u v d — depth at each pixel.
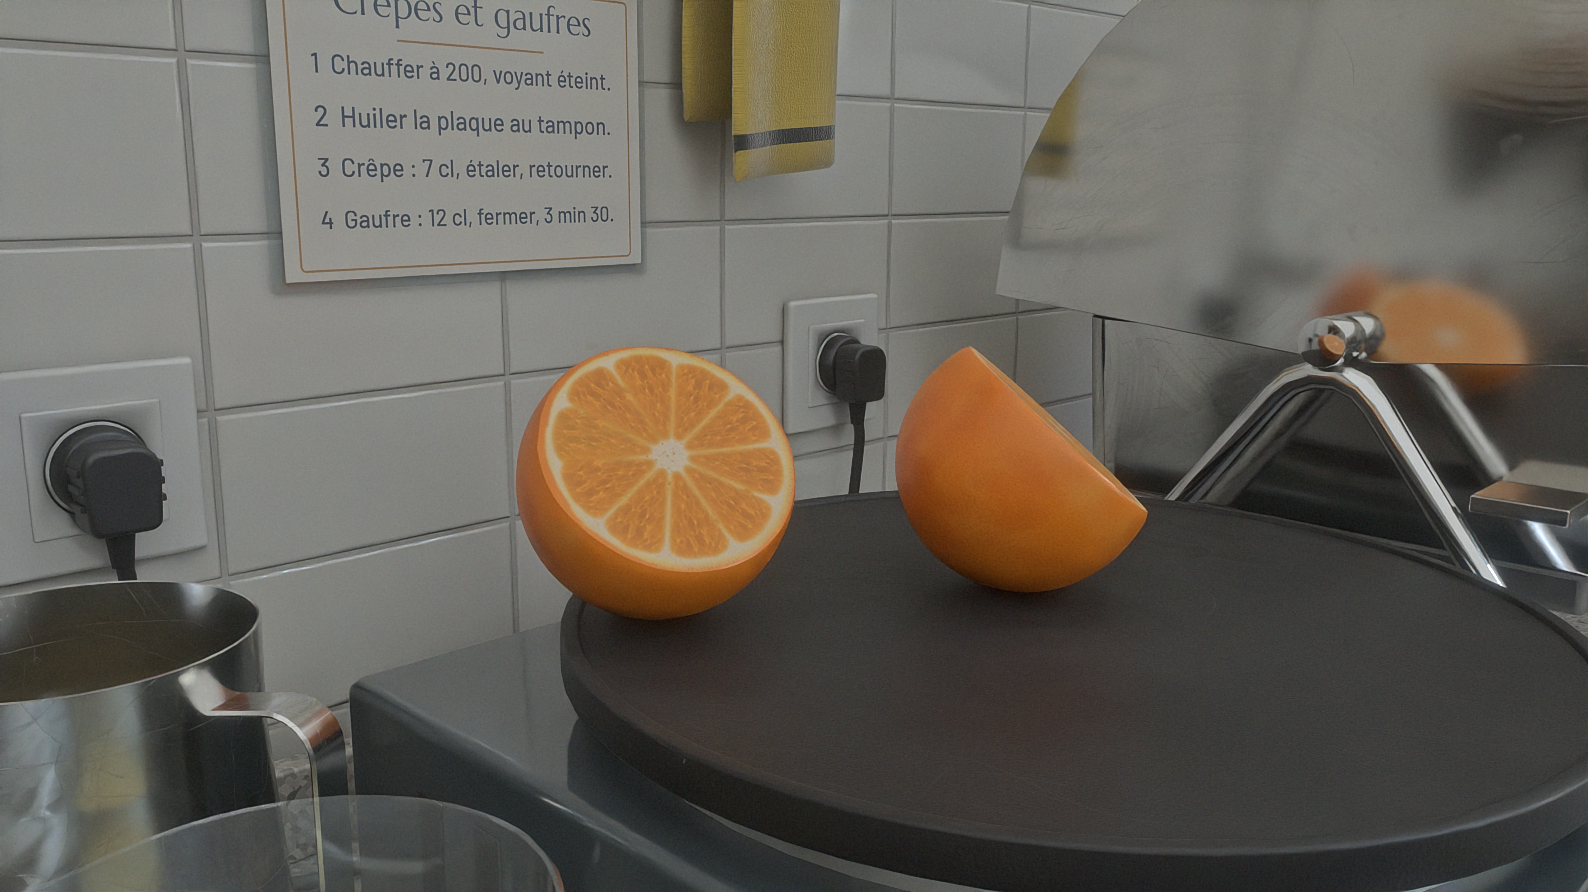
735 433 0.472
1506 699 0.407
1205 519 0.617
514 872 0.422
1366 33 0.606
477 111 0.631
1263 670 0.429
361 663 0.635
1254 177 0.652
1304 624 0.473
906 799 0.339
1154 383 0.731
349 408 0.612
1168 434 0.730
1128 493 0.499
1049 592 0.508
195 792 0.380
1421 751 0.369
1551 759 0.365
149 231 0.537
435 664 0.505
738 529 0.450
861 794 0.342
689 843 0.372
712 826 0.381
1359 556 0.558
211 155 0.551
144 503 0.513
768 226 0.788
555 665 0.505
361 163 0.593
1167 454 0.733
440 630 0.664
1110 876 0.313
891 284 0.877
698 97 0.705
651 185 0.720
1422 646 0.452
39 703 0.349
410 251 0.617
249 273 0.569
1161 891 0.313
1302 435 0.676
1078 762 0.361
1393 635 0.463
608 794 0.401
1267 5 0.636
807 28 0.705
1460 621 0.478
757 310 0.791
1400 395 0.638
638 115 0.701
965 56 0.898
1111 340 0.746
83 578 0.538
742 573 0.448
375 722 0.477
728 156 0.757
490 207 0.644
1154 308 0.701
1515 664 0.436
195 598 0.449
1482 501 0.581
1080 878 0.314
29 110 0.500
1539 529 0.604
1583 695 0.410
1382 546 0.568
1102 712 0.395
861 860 0.331
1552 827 0.341
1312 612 0.486
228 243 0.561
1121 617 0.480
